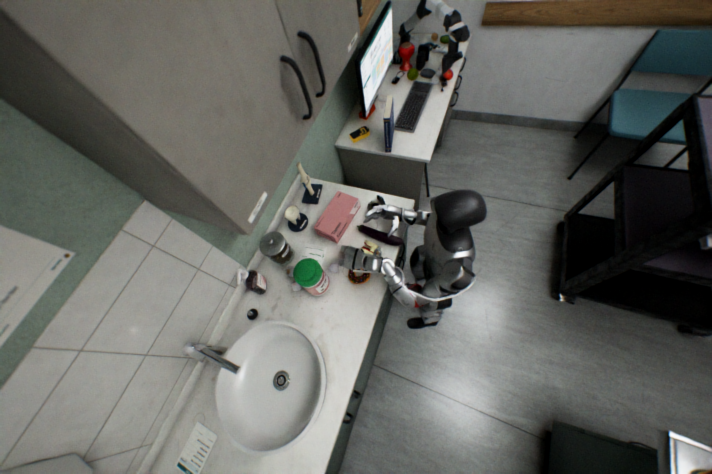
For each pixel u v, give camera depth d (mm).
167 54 384
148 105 379
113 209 666
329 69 797
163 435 993
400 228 1209
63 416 677
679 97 1686
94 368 715
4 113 472
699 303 1435
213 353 902
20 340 570
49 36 278
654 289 1502
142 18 346
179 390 1020
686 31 1467
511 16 1756
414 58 1926
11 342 558
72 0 286
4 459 591
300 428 901
